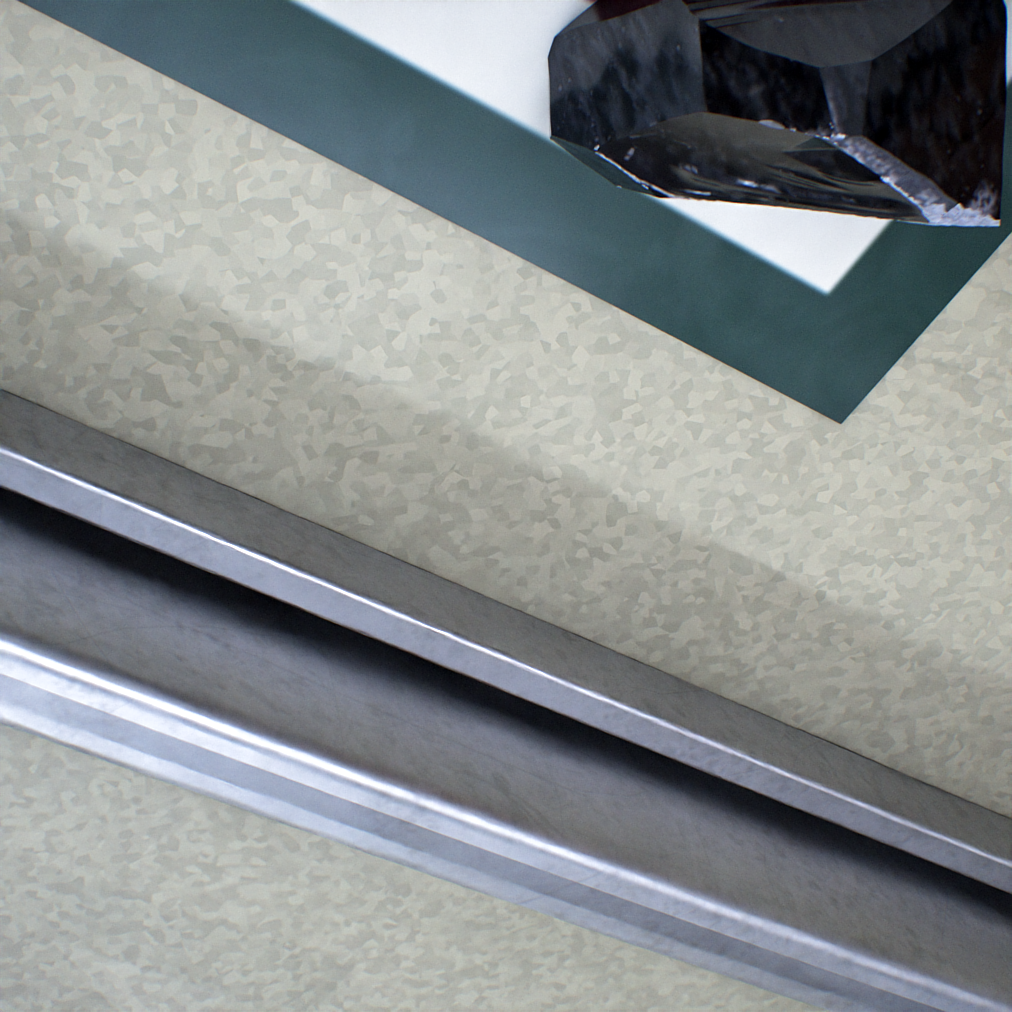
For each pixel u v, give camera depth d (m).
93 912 0.317
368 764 0.260
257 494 0.271
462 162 0.244
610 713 0.288
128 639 0.249
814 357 0.269
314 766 0.256
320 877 0.319
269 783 0.268
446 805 0.265
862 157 0.209
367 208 0.246
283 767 0.255
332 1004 0.339
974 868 0.321
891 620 0.301
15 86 0.230
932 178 0.212
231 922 0.323
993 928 0.323
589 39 0.230
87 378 0.256
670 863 0.283
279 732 0.254
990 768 0.325
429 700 0.277
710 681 0.304
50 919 0.317
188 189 0.241
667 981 0.348
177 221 0.244
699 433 0.275
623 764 0.294
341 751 0.258
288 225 0.246
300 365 0.259
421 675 0.280
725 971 0.293
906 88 0.210
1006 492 0.289
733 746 0.297
